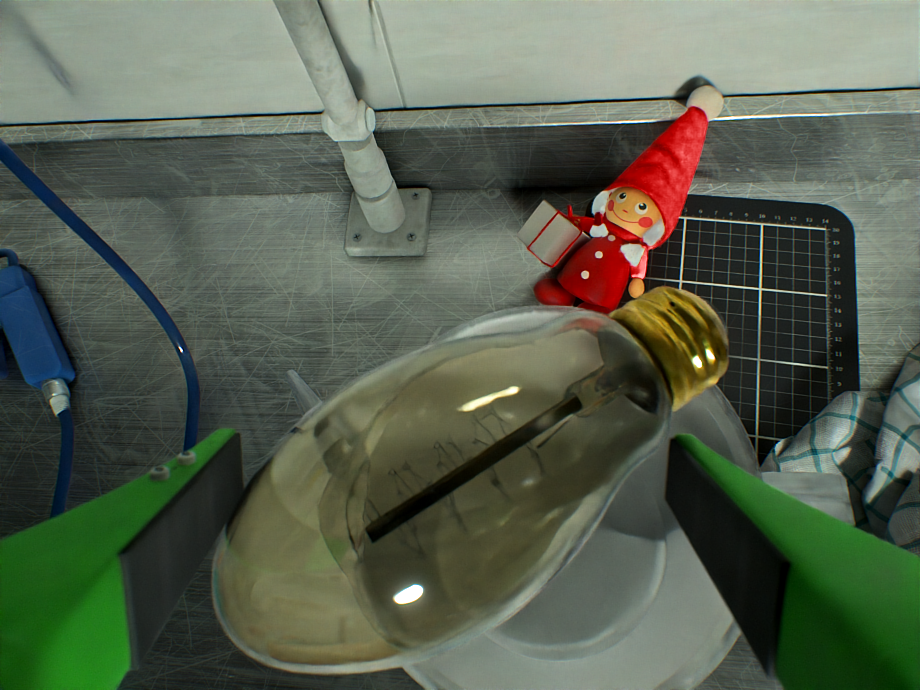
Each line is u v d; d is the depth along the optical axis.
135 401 0.493
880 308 0.447
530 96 0.461
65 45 0.449
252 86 0.471
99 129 0.508
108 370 0.507
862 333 0.442
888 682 0.073
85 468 0.478
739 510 0.110
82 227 0.564
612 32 0.409
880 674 0.074
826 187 0.488
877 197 0.479
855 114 0.428
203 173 0.531
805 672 0.090
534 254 0.462
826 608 0.085
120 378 0.503
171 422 0.483
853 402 0.407
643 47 0.418
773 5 0.385
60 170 0.541
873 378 0.430
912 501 0.370
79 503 0.468
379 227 0.501
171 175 0.536
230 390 0.487
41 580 0.086
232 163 0.517
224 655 0.416
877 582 0.087
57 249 0.558
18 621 0.078
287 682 0.405
